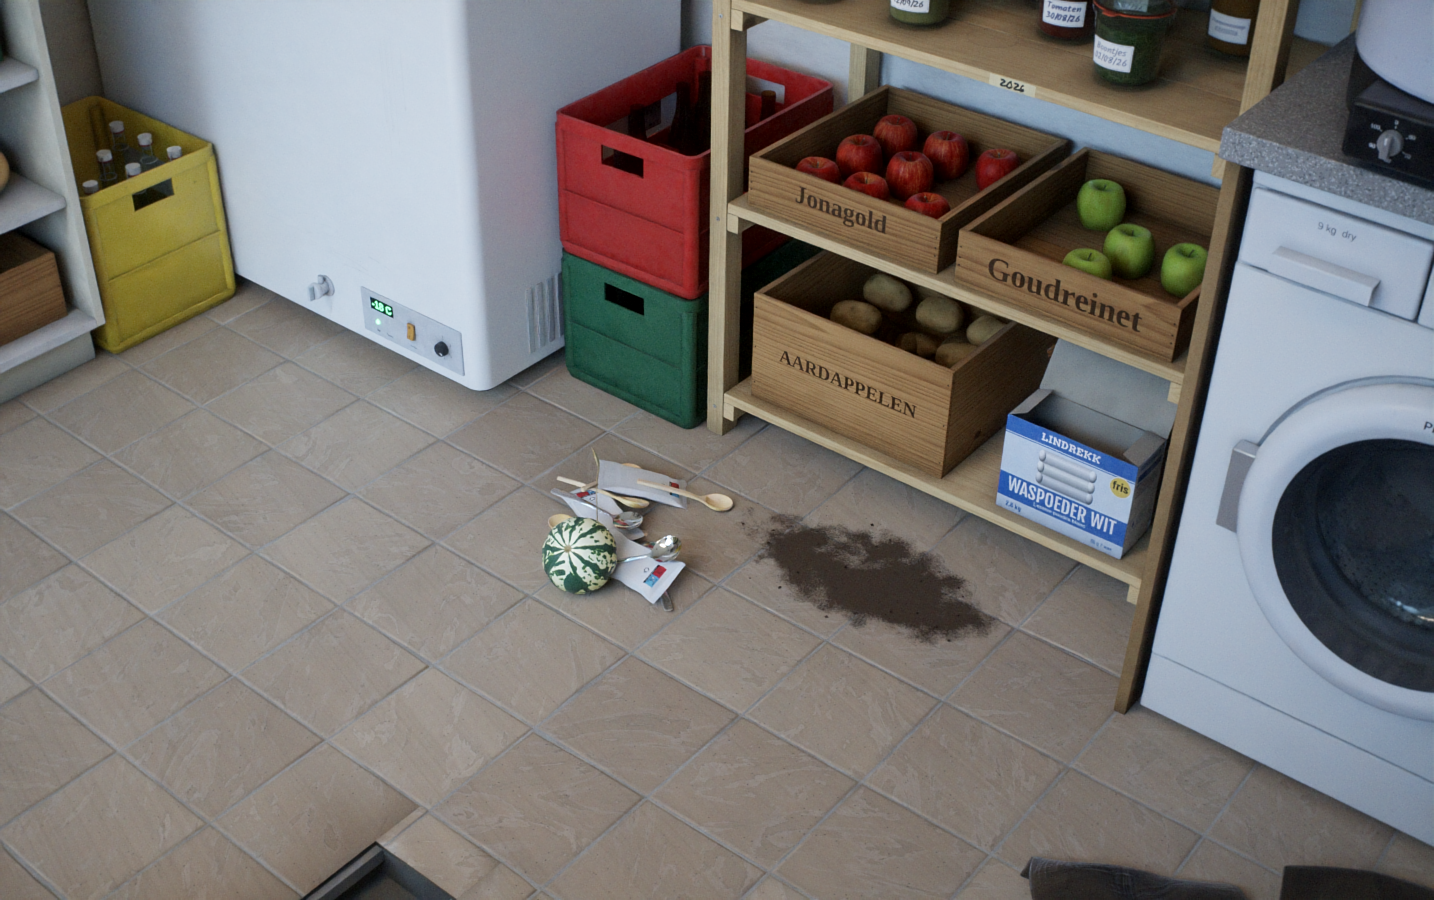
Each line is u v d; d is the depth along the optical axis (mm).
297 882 2098
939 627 2503
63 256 2981
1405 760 2087
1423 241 1770
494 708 2361
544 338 3013
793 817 2195
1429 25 1650
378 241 2933
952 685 2402
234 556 2636
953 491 2633
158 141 3232
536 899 2081
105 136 3348
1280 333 1935
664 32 2952
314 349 3144
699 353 2852
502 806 2209
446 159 2707
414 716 2346
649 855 2141
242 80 2982
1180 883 2071
